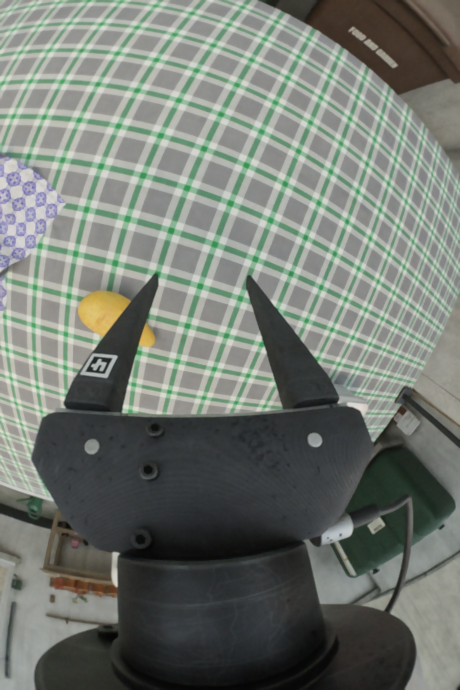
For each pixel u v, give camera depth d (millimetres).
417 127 262
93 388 80
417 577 1186
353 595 1441
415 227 363
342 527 54
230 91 201
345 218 325
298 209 303
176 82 178
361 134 261
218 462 64
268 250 321
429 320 493
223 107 212
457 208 369
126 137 202
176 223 274
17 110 120
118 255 270
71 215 227
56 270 250
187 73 174
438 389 891
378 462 1865
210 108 209
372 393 538
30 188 184
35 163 174
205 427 73
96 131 185
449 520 1290
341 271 364
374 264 375
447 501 1250
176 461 62
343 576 1716
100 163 209
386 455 1845
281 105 223
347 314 405
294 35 155
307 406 95
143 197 247
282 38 158
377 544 1435
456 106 471
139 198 246
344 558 1637
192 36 139
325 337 414
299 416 81
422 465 1762
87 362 91
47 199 204
